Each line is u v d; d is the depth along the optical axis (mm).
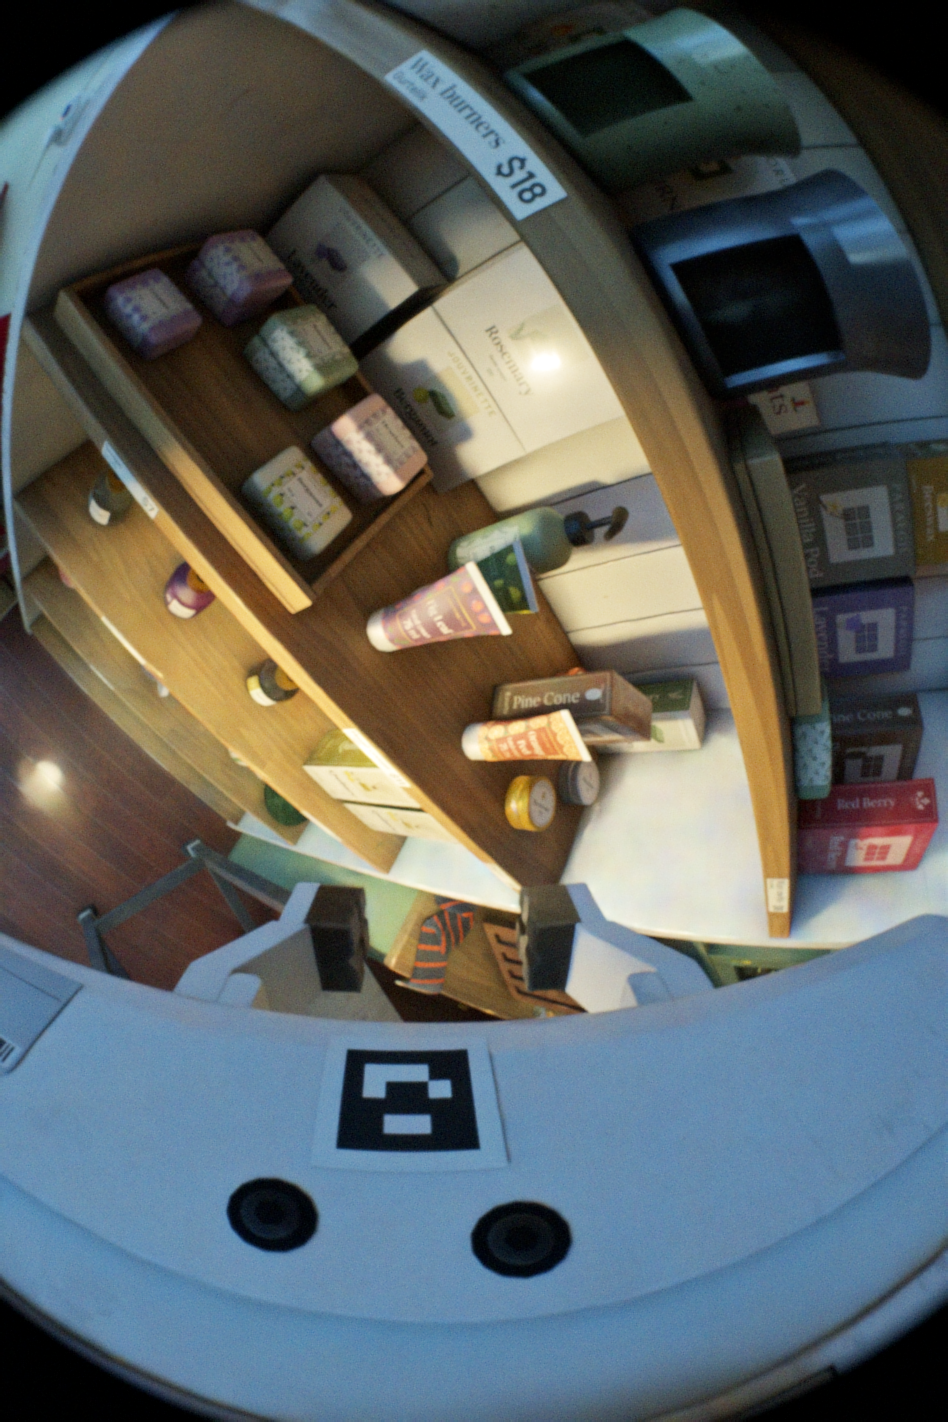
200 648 559
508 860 512
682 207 157
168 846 1140
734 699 196
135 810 1077
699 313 170
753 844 475
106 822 1004
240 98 72
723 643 177
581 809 649
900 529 265
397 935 737
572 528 395
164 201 140
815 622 378
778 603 192
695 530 147
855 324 92
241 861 1216
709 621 173
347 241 267
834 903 370
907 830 281
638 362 111
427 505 455
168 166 104
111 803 1023
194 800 1223
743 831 494
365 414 318
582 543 403
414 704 425
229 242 206
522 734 426
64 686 939
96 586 445
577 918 84
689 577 504
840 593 345
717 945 842
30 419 258
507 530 422
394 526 419
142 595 495
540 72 67
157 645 512
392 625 368
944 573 324
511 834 520
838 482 273
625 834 589
